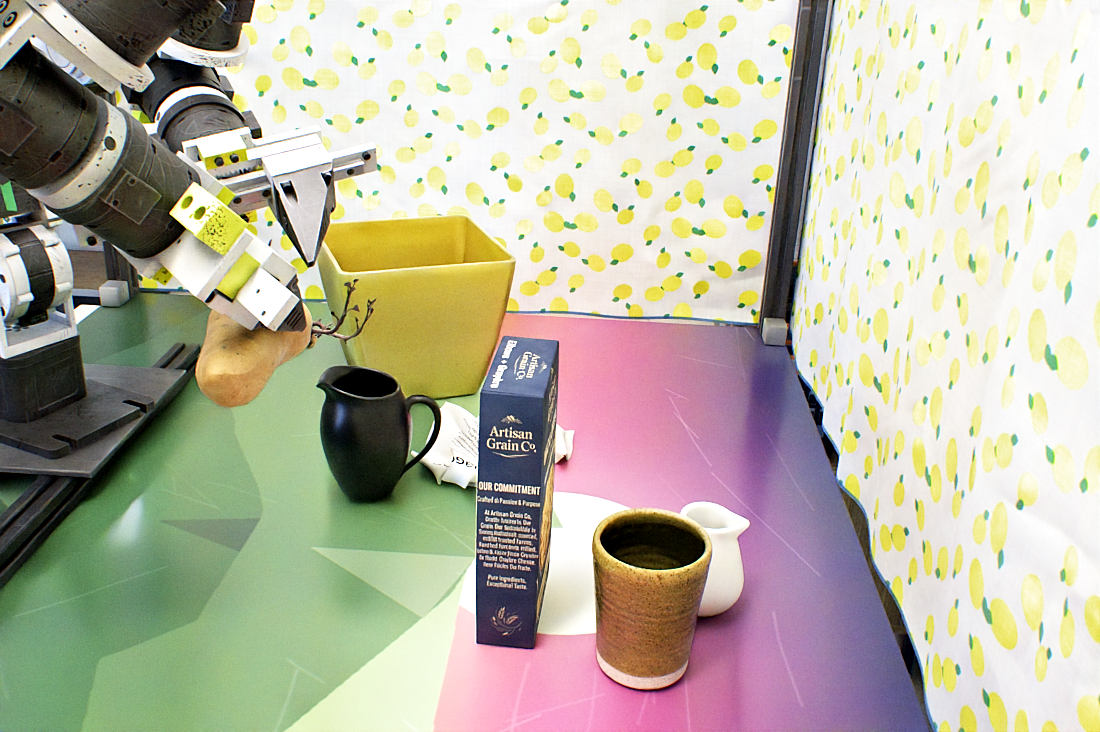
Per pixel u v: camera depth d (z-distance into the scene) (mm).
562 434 1053
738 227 1383
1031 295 616
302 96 1347
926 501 807
